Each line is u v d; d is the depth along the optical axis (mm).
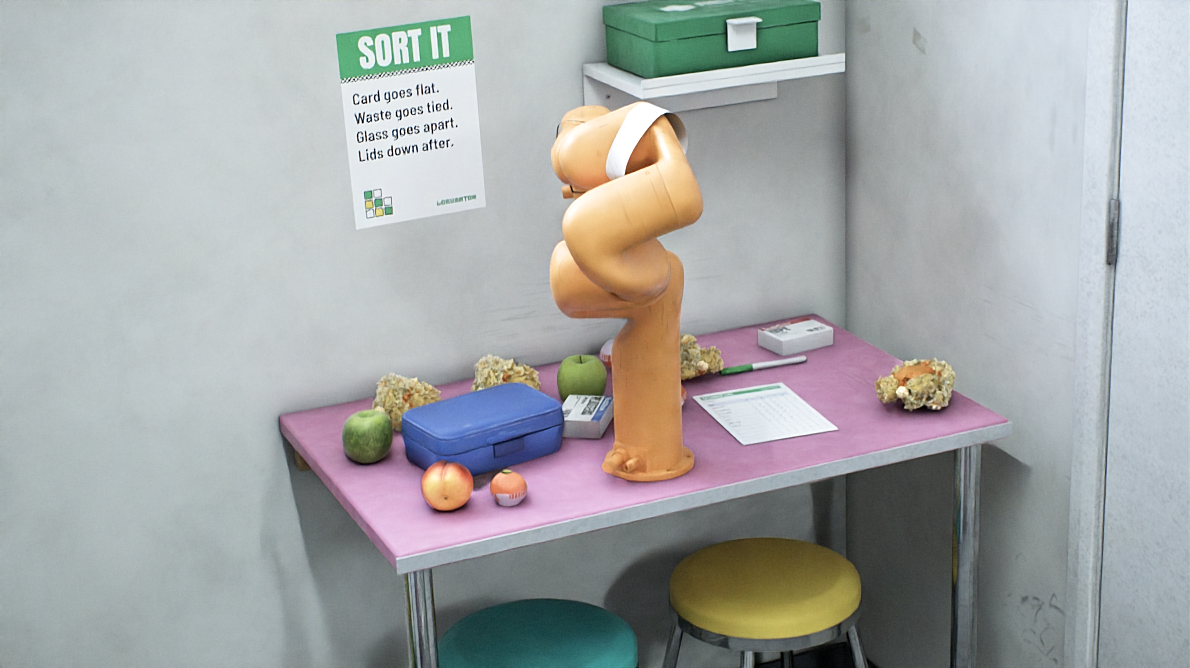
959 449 2959
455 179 3077
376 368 3114
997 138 2941
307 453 2931
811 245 3379
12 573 2967
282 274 3007
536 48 3071
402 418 2849
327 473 2845
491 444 2906
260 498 3096
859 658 3141
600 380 3037
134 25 2811
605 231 2409
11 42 2749
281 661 3192
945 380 2956
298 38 2913
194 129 2888
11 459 2917
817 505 3540
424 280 3105
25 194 2816
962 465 2964
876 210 3293
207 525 3073
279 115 2934
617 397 2765
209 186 2922
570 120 2810
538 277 3185
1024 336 2965
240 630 3147
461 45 3019
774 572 3135
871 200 3302
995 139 2946
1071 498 2901
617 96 3145
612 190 2418
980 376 3092
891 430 2905
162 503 3032
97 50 2800
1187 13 2518
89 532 2998
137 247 2904
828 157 3343
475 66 3038
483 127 3072
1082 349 2815
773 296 3377
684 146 2538
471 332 3164
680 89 2945
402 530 2646
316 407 3091
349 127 2983
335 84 2956
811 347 3240
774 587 3088
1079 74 2737
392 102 3000
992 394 3070
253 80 2904
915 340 3250
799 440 2883
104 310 2910
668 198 2405
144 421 2984
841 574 3124
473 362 3180
